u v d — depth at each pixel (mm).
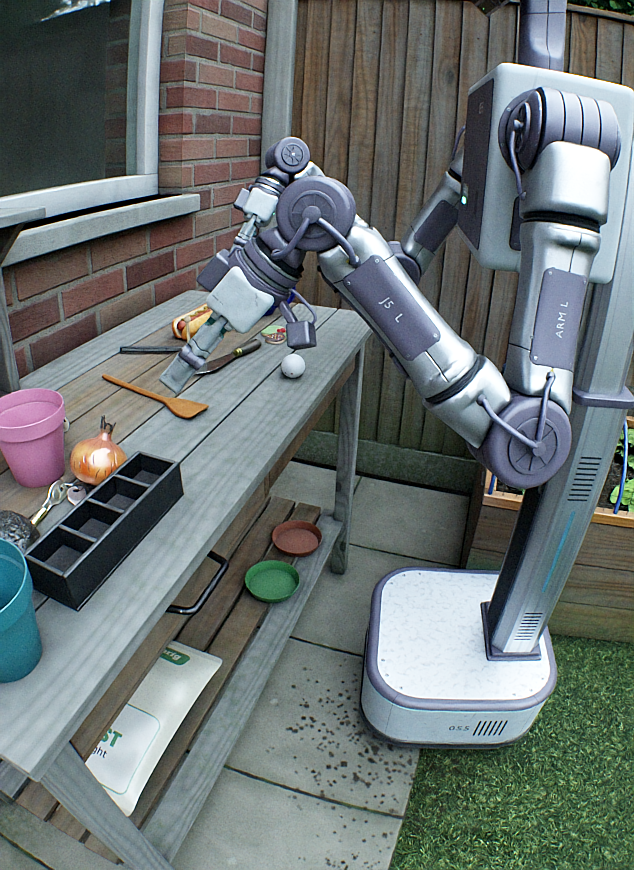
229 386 924
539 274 506
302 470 2168
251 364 1015
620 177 587
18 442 570
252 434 783
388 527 1865
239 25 1413
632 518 1178
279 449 763
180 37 1186
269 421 821
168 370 525
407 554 1737
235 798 917
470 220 742
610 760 978
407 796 944
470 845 816
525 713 941
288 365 945
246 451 740
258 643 1114
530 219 512
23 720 323
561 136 466
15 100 1724
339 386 1218
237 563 1354
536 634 1011
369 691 1025
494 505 1275
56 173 1797
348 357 1081
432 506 1985
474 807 908
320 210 455
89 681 376
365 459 2151
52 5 1521
